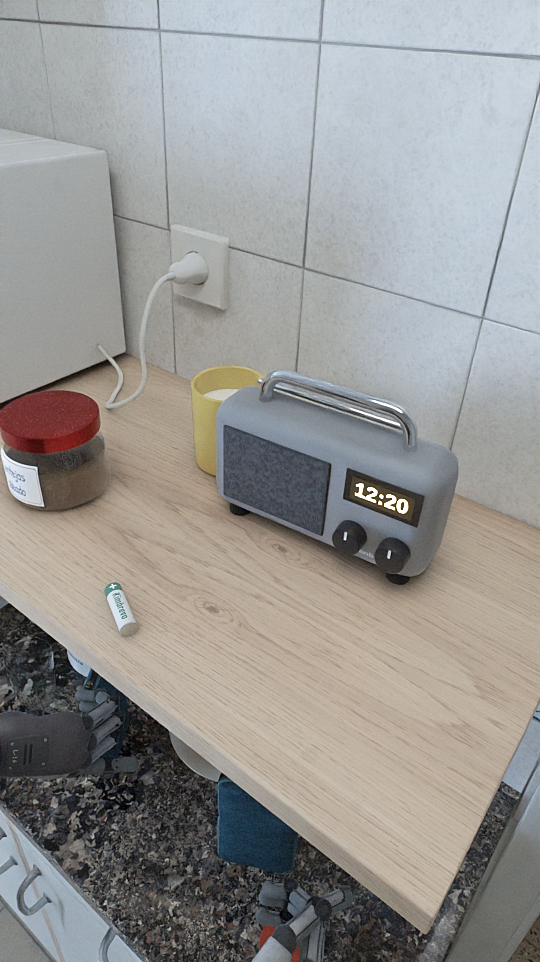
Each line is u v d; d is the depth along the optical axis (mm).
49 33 752
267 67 605
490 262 557
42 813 839
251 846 764
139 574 563
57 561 572
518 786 826
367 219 610
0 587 556
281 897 611
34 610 530
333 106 582
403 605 547
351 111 574
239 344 785
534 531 636
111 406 777
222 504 649
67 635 508
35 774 637
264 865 786
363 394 518
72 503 624
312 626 523
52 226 731
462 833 394
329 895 578
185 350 850
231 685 474
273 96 614
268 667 488
